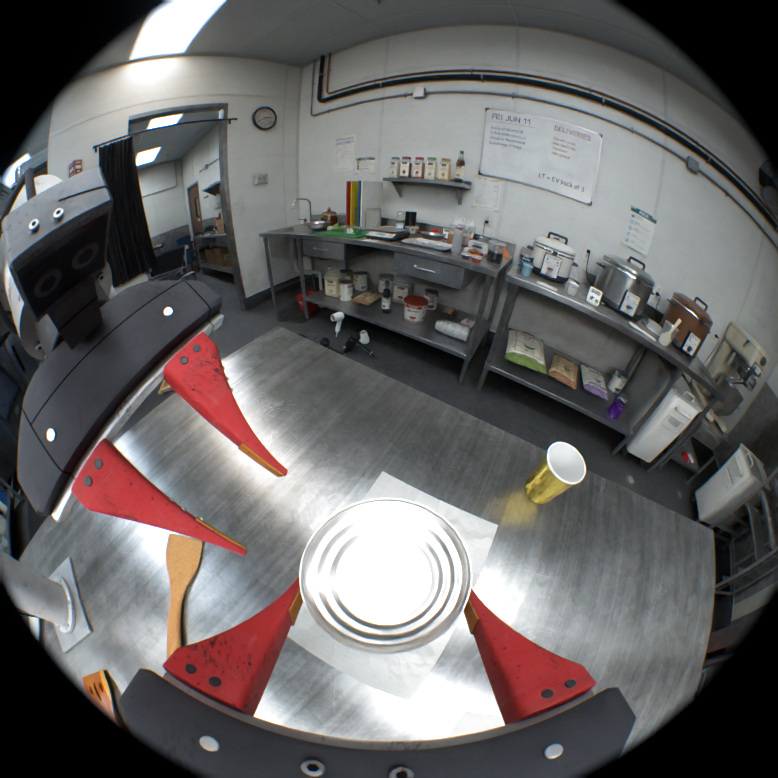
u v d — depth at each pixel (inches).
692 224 24.41
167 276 143.76
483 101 40.78
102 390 2.33
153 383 3.54
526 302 74.88
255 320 97.36
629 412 55.58
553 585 9.44
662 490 41.61
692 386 42.43
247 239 88.19
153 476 12.39
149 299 3.41
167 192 136.75
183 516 3.00
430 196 71.25
